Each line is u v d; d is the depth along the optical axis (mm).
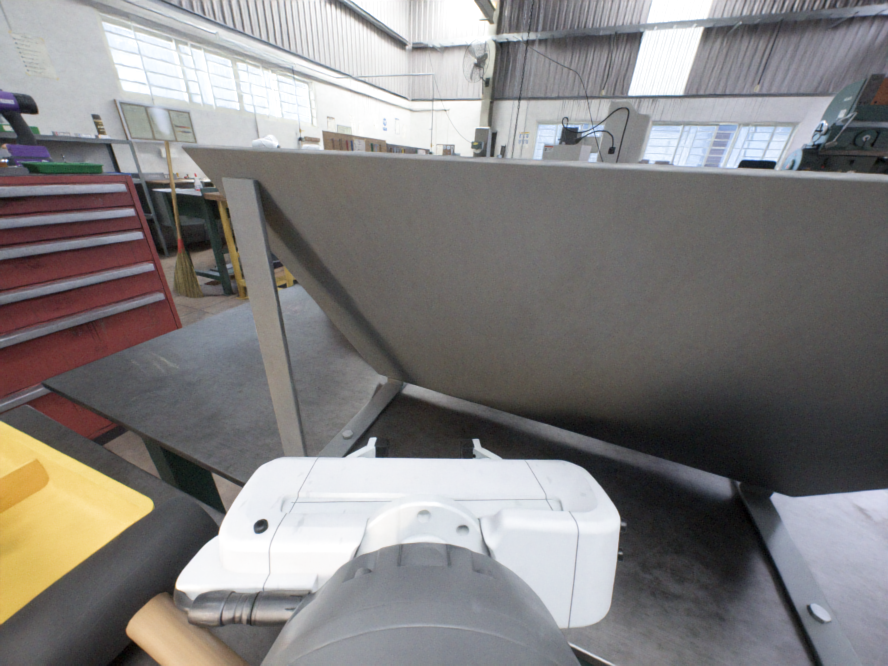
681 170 103
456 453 346
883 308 119
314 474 190
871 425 177
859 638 221
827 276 116
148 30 3529
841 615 232
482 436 369
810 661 209
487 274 181
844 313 126
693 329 162
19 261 1012
